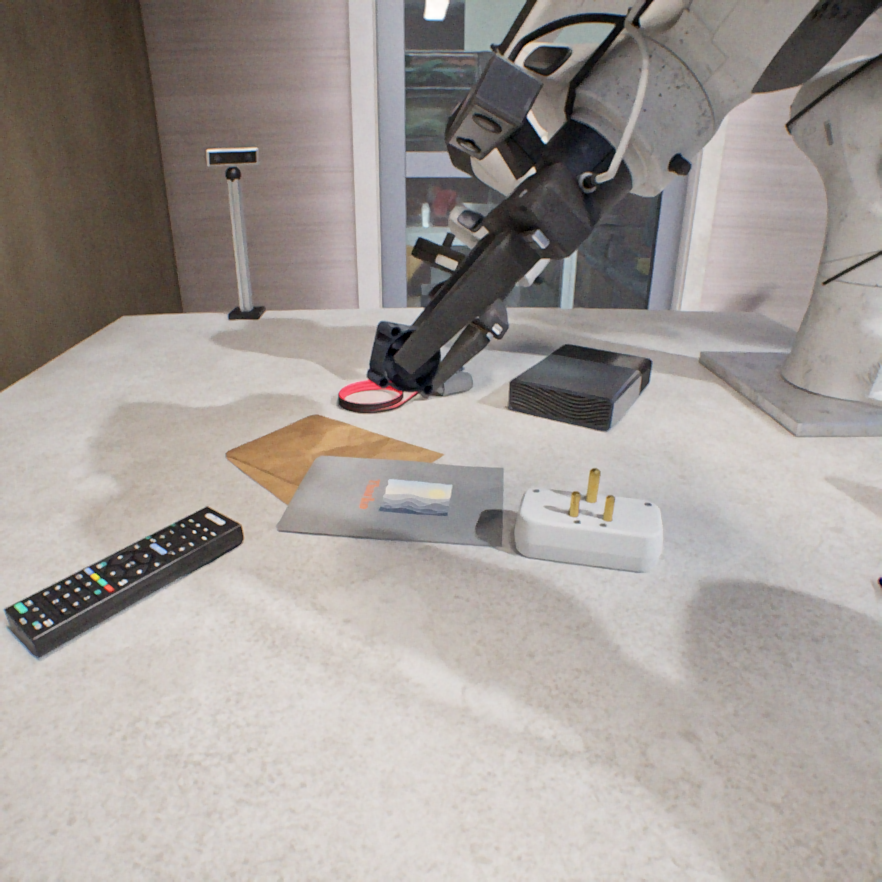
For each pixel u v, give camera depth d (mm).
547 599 429
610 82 330
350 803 288
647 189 378
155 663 369
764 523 513
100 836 268
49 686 348
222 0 1677
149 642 385
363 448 638
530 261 347
